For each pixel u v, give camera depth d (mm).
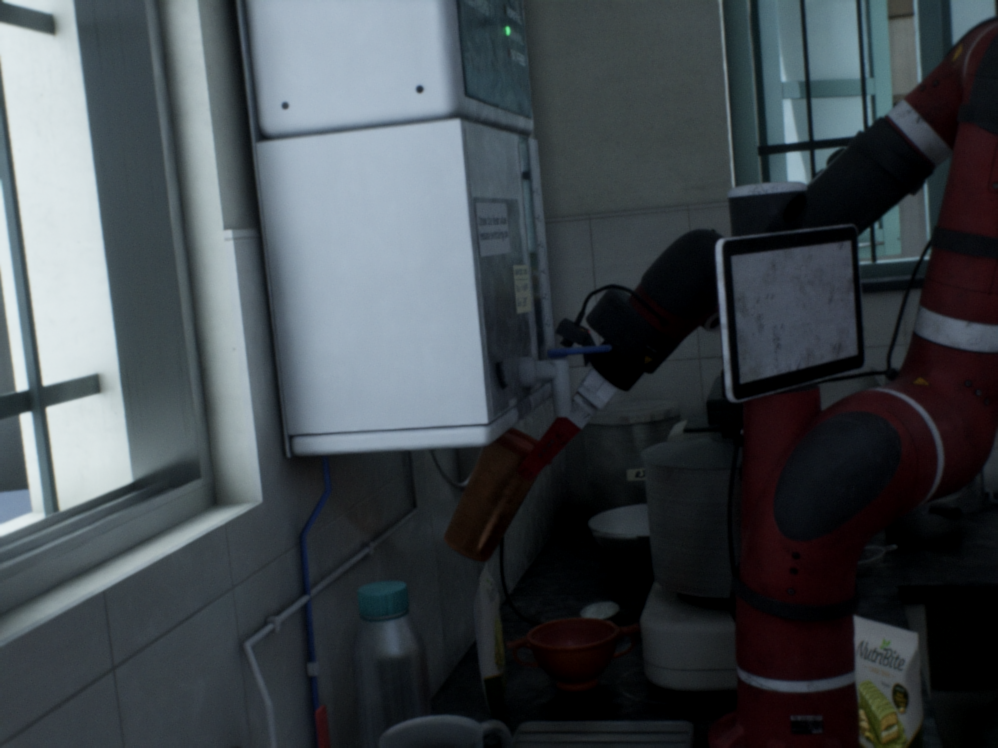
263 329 1197
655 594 1663
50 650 832
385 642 1205
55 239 1183
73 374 1196
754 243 1272
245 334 1157
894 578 1976
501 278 1259
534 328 1400
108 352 1186
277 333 1205
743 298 1260
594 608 1937
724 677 1524
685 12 2501
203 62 1129
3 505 3201
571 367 2632
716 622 1527
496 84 1287
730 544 1364
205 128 1137
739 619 1364
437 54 1138
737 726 1387
